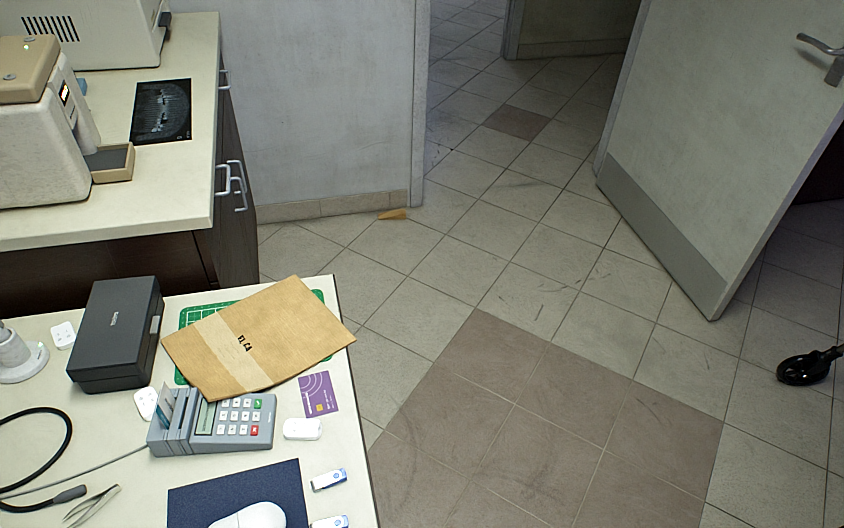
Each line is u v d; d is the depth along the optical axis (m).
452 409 1.783
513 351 1.960
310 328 1.048
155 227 1.026
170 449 0.846
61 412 0.900
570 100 3.321
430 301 2.113
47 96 0.932
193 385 0.921
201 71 1.448
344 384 0.972
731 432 1.765
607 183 2.600
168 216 1.028
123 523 0.789
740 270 1.902
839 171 2.457
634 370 1.923
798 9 1.547
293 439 0.890
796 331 2.084
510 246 2.358
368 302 2.096
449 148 2.882
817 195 2.538
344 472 0.848
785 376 1.880
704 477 1.652
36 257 1.014
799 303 2.190
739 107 1.794
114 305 0.979
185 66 1.464
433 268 2.242
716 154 1.921
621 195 2.507
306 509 0.814
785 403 1.852
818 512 1.592
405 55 2.031
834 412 1.836
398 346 1.954
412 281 2.185
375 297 2.115
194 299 1.096
